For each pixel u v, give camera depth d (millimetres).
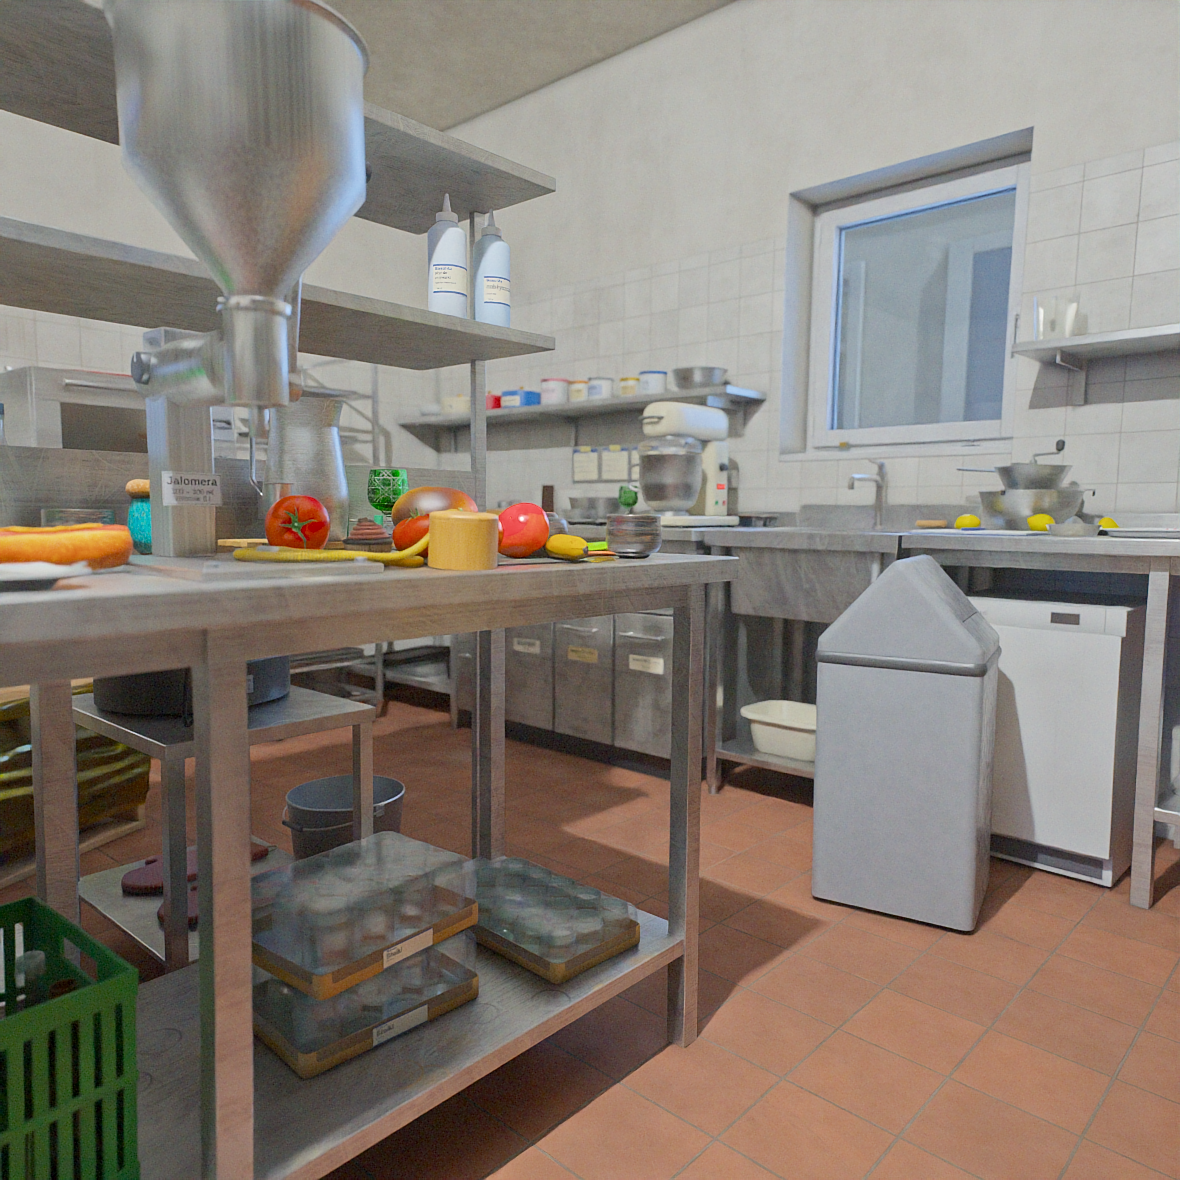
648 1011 1735
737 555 2939
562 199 4175
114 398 3100
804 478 3426
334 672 4519
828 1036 1664
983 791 2113
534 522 1364
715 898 2236
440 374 4846
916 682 2062
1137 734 2437
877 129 3165
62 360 3542
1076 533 2689
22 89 1389
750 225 3521
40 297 1416
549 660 3486
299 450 1412
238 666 949
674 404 3076
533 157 4283
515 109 4343
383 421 4630
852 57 3212
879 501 3161
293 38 919
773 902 2218
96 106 1437
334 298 1423
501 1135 1397
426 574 1072
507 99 4333
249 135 905
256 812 2840
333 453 1444
